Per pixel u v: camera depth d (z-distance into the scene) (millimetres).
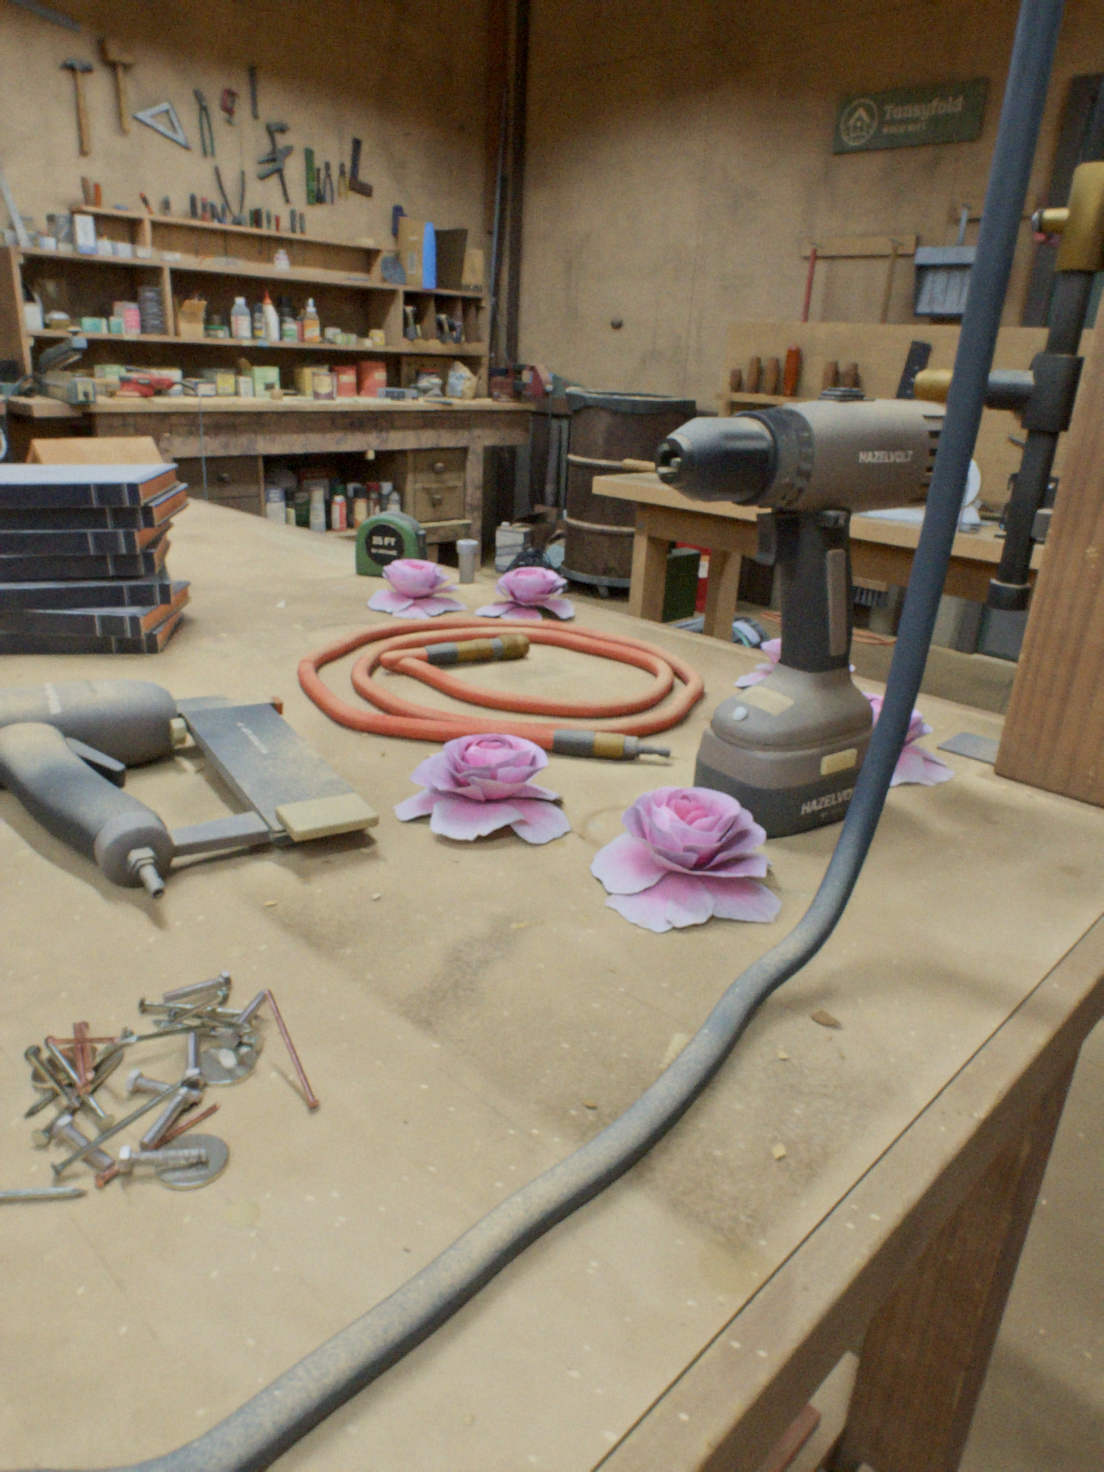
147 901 512
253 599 1104
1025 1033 447
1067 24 3591
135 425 3901
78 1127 366
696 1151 370
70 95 3964
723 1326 304
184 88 4255
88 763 599
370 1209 338
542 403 5655
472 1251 307
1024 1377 1224
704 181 4702
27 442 4207
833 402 559
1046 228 661
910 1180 363
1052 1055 461
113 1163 347
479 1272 304
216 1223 329
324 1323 298
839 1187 357
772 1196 352
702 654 989
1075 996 476
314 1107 381
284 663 895
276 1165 354
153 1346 289
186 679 840
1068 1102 1691
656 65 4736
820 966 488
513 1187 350
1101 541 645
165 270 4128
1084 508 647
